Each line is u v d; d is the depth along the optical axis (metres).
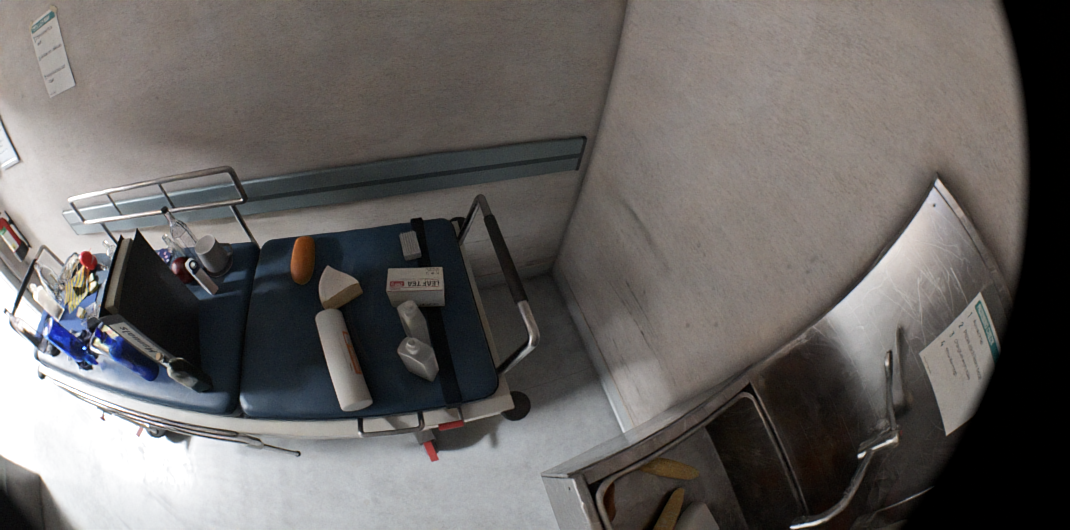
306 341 0.672
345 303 0.765
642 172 0.953
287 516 0.668
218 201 0.849
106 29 0.479
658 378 0.872
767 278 0.504
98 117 0.608
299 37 0.728
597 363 1.292
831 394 0.229
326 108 0.875
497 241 0.780
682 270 0.796
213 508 0.569
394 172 1.051
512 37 0.874
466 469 0.953
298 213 1.088
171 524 0.382
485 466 0.964
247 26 0.664
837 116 0.320
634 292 1.033
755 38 0.474
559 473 0.438
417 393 0.601
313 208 1.090
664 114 0.819
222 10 0.613
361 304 0.770
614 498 0.433
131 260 0.444
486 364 0.662
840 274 0.314
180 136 0.774
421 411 0.601
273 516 0.648
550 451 1.003
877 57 0.205
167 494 0.509
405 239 0.911
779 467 0.259
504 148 1.098
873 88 0.229
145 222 0.888
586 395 1.196
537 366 1.328
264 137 0.873
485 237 1.413
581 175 1.309
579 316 1.460
